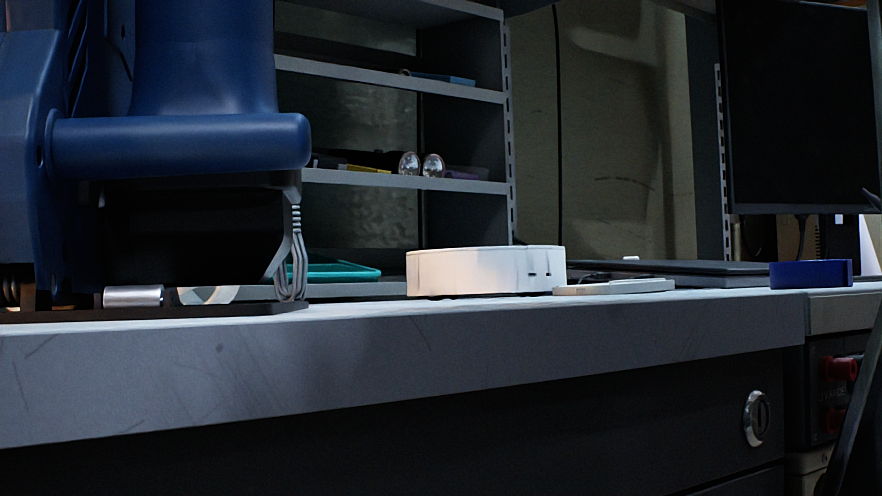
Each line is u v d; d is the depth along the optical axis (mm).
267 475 342
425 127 1569
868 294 678
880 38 317
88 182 464
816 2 2061
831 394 637
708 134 2226
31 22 443
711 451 545
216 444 328
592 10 2115
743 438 571
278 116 434
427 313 382
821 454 628
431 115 1562
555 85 2015
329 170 1238
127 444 306
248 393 324
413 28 1561
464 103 1522
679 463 522
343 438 366
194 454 322
